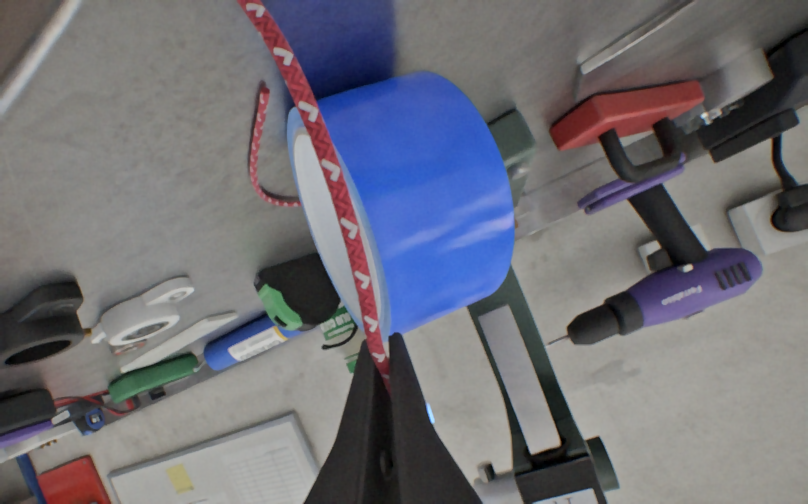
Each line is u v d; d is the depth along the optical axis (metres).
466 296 0.141
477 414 0.691
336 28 0.113
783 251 0.489
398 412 0.074
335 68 0.132
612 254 0.570
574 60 0.195
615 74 0.221
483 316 0.294
